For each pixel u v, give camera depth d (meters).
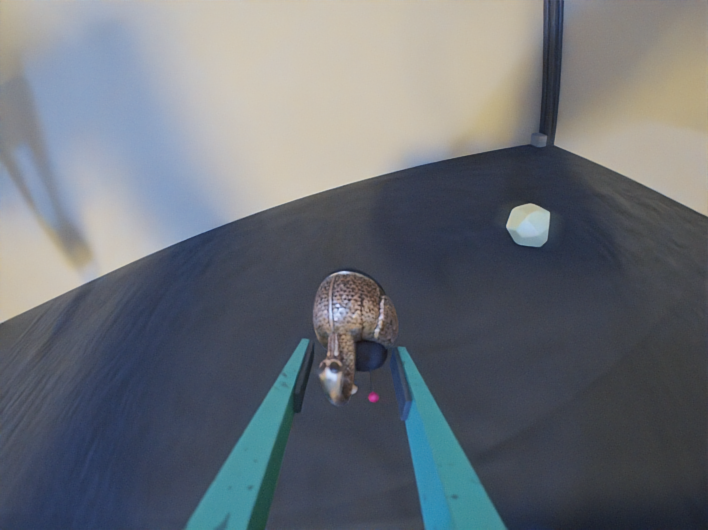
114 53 0.230
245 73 0.314
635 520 0.064
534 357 0.162
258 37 0.286
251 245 0.366
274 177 0.424
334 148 0.421
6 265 0.322
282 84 0.339
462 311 0.213
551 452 0.109
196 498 0.120
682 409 0.090
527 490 0.098
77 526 0.093
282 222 0.400
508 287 0.219
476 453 0.124
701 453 0.069
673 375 0.107
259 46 0.295
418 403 0.065
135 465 0.137
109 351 0.245
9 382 0.214
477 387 0.159
